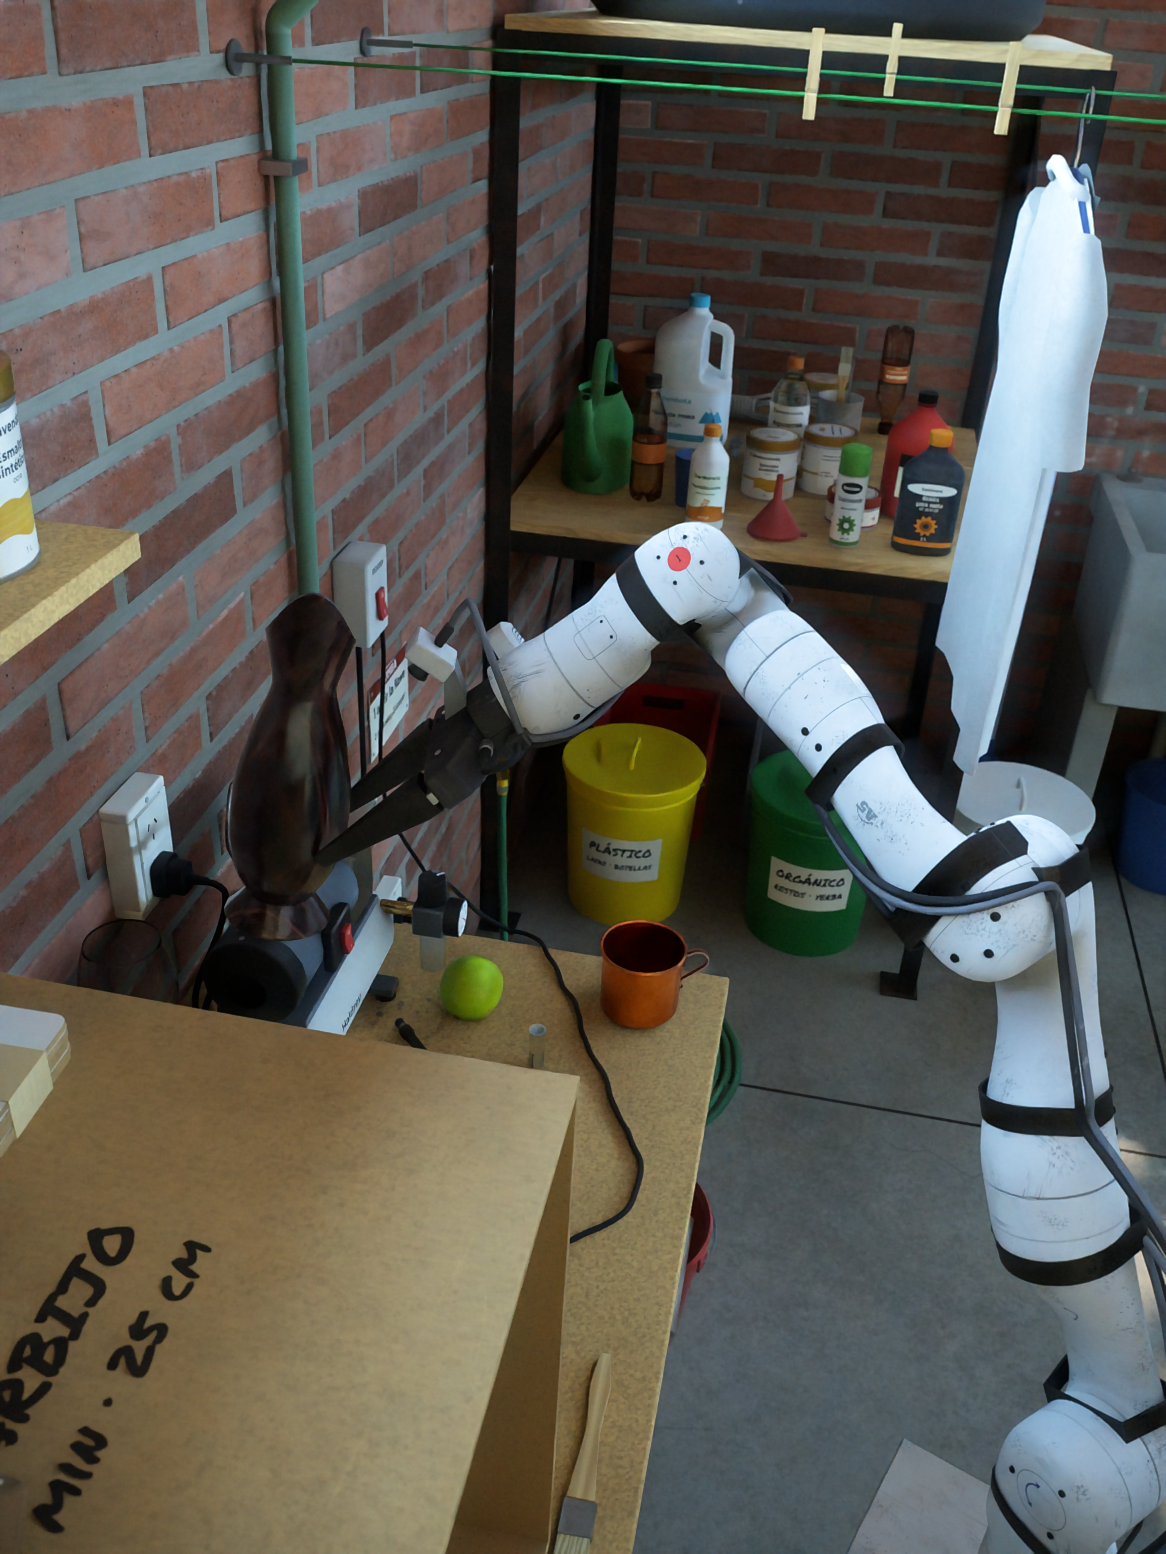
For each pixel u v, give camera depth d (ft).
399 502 6.570
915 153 9.655
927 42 6.583
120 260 3.753
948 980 9.606
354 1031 4.740
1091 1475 2.954
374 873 7.042
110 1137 2.280
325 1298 2.029
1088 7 9.001
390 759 3.631
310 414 5.286
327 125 5.047
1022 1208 2.934
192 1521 1.727
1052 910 2.779
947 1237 7.631
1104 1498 2.940
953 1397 6.759
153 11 3.716
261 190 4.558
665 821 9.487
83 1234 2.106
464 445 7.601
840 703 3.013
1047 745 10.919
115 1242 2.096
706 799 11.386
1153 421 10.228
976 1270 7.442
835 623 11.555
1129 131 9.317
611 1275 3.908
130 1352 1.931
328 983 4.307
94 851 4.078
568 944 9.754
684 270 10.372
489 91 7.081
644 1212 4.112
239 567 4.843
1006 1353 6.993
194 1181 2.209
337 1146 2.290
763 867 9.582
